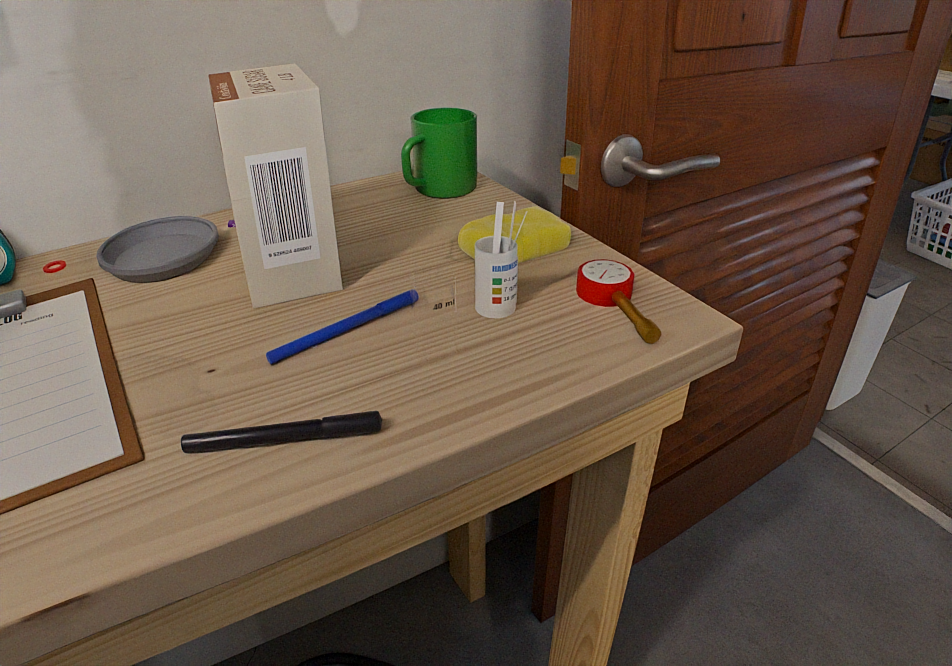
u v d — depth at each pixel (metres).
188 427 0.439
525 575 1.344
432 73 0.848
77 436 0.420
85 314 0.559
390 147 0.867
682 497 1.317
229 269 0.643
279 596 0.444
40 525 0.359
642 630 1.222
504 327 0.548
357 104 0.815
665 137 0.793
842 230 1.229
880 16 0.954
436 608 1.276
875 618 1.213
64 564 0.336
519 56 0.903
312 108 0.510
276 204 0.537
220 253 0.675
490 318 0.560
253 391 0.475
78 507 0.372
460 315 0.565
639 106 0.744
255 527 0.365
